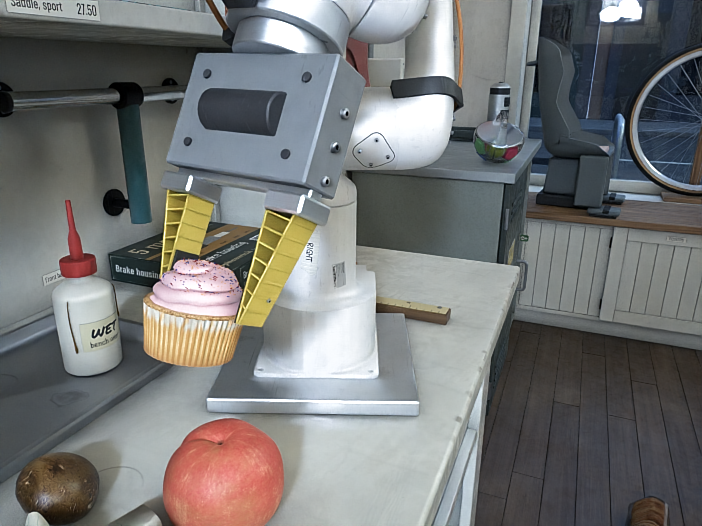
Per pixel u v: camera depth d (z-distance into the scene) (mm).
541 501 1542
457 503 1098
